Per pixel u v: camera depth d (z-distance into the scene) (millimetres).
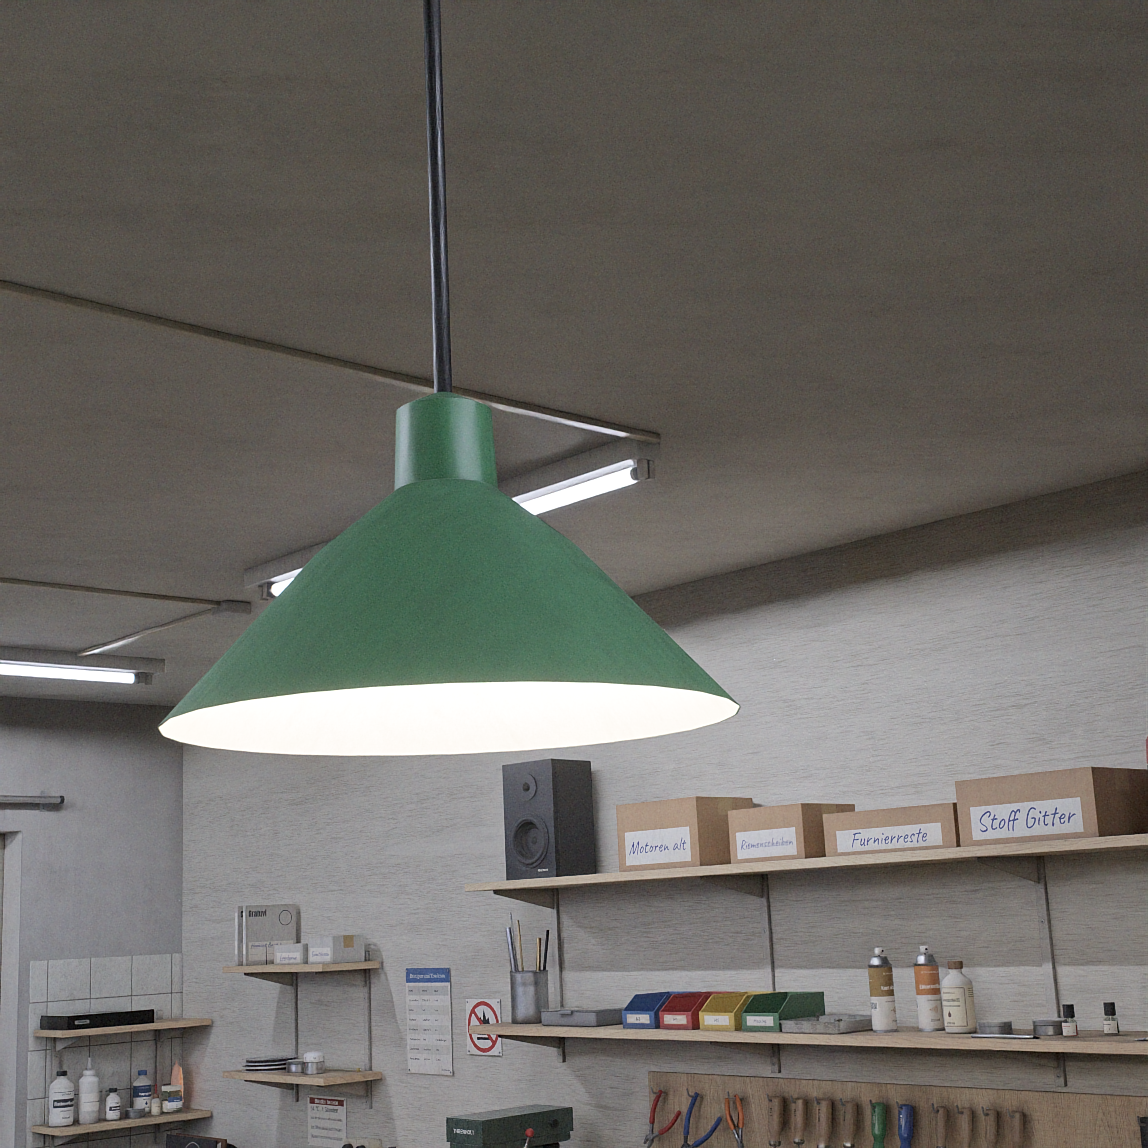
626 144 1777
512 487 3079
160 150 1742
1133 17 1566
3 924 5507
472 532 798
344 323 2264
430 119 917
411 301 2195
